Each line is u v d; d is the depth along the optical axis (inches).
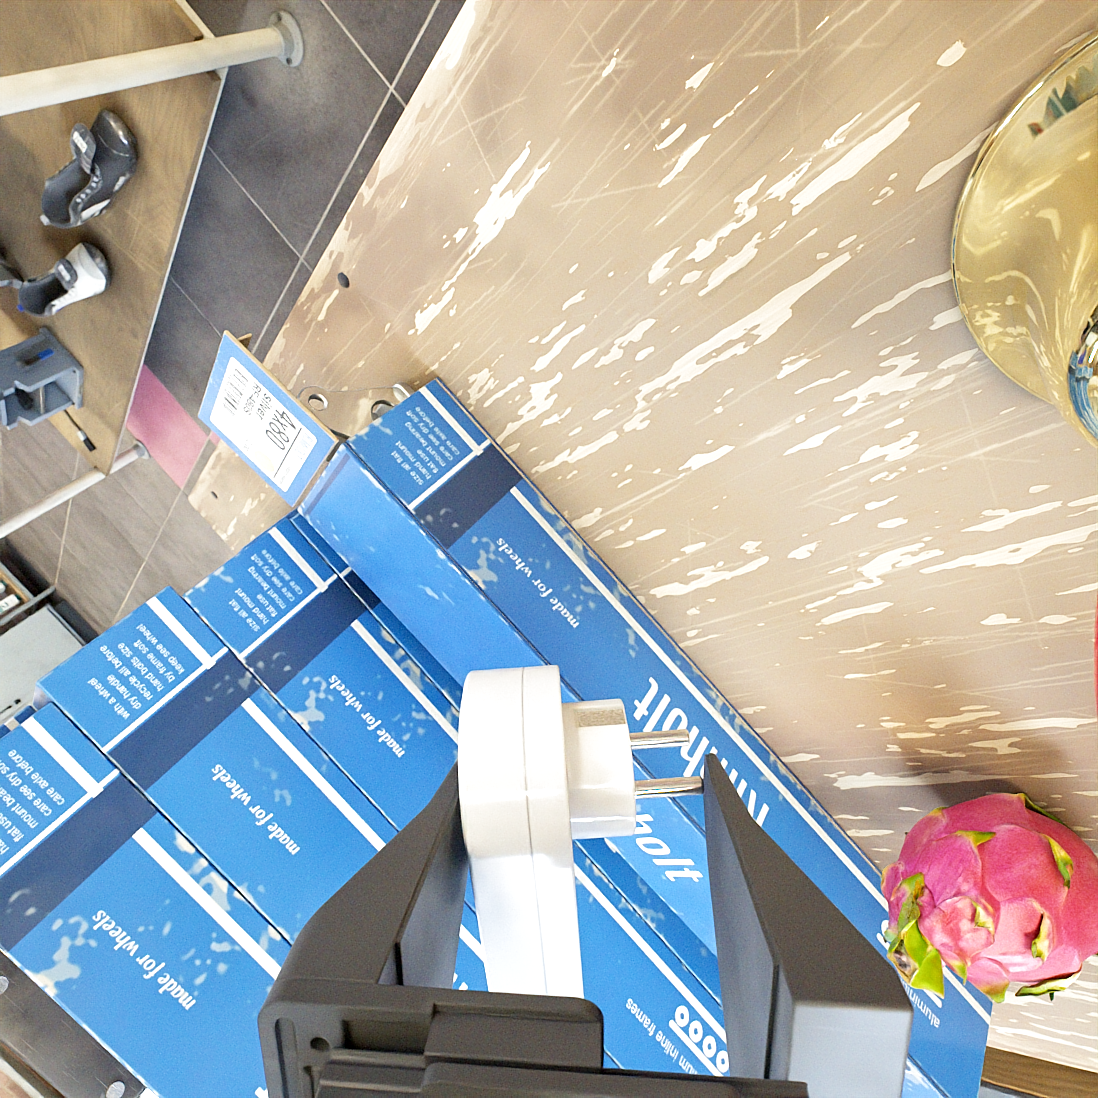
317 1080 5.16
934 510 11.21
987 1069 19.47
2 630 210.24
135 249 65.31
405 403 15.12
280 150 58.24
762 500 12.93
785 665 14.96
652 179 10.72
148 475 114.47
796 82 8.98
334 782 15.76
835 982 5.08
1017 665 11.93
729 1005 6.63
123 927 12.97
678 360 12.26
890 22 8.14
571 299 12.76
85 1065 14.09
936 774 14.33
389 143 13.00
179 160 54.70
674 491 13.97
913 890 11.67
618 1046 17.43
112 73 42.35
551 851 7.02
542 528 15.72
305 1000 5.01
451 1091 4.47
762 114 9.40
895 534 11.83
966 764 13.75
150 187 58.70
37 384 83.71
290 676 15.97
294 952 5.43
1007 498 10.47
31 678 192.31
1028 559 10.81
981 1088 19.33
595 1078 4.47
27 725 13.12
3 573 197.86
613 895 18.65
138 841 13.49
